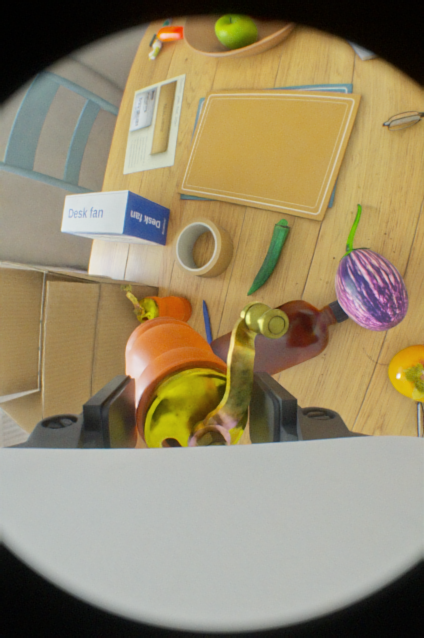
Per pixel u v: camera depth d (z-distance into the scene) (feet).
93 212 1.590
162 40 1.664
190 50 1.631
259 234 1.502
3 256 3.419
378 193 1.209
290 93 1.329
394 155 1.158
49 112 3.267
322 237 1.347
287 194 1.385
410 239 1.162
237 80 1.493
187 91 1.662
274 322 0.282
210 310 1.680
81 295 1.341
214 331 1.676
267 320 0.279
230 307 1.614
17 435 3.945
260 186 1.450
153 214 1.654
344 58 1.196
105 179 2.062
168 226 1.793
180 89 1.682
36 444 0.182
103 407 0.257
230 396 0.313
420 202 1.127
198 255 1.696
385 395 1.253
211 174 1.586
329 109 1.247
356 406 1.318
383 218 1.209
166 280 1.827
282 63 1.357
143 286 1.725
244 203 1.500
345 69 1.205
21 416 1.520
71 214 1.697
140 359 0.475
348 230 1.287
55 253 4.080
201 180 1.620
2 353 1.594
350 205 1.273
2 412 3.639
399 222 1.178
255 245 1.517
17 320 1.632
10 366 1.651
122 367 1.720
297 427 0.245
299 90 1.308
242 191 1.501
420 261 1.149
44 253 3.925
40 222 3.729
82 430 0.221
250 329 0.313
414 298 1.172
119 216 1.485
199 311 1.719
